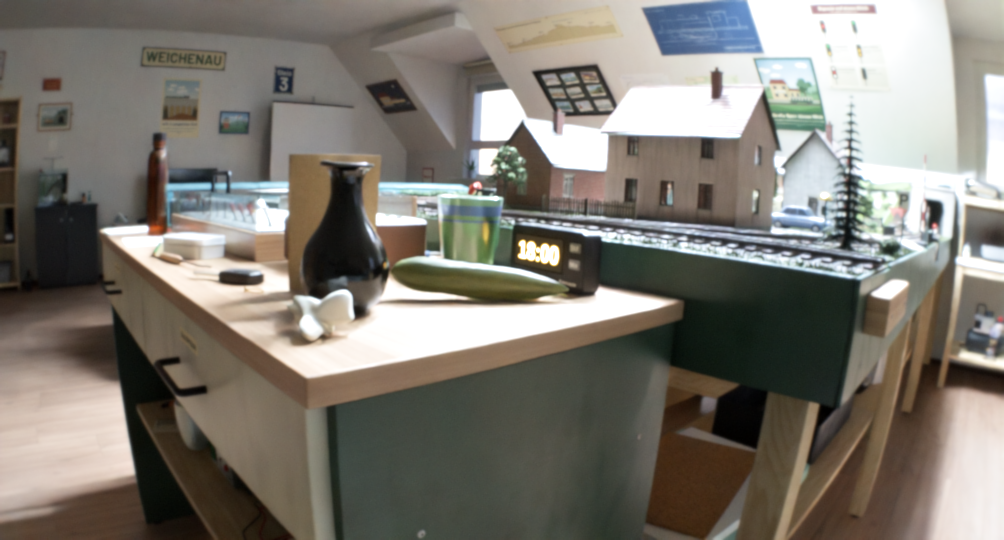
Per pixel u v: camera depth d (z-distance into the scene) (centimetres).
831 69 303.1
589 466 57.2
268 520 89.8
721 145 108.8
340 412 36.7
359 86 645.9
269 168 591.0
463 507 45.7
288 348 39.7
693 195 114.6
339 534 38.4
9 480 134.0
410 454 41.2
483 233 72.2
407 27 503.1
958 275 253.6
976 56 263.2
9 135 380.8
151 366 131.9
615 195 128.6
